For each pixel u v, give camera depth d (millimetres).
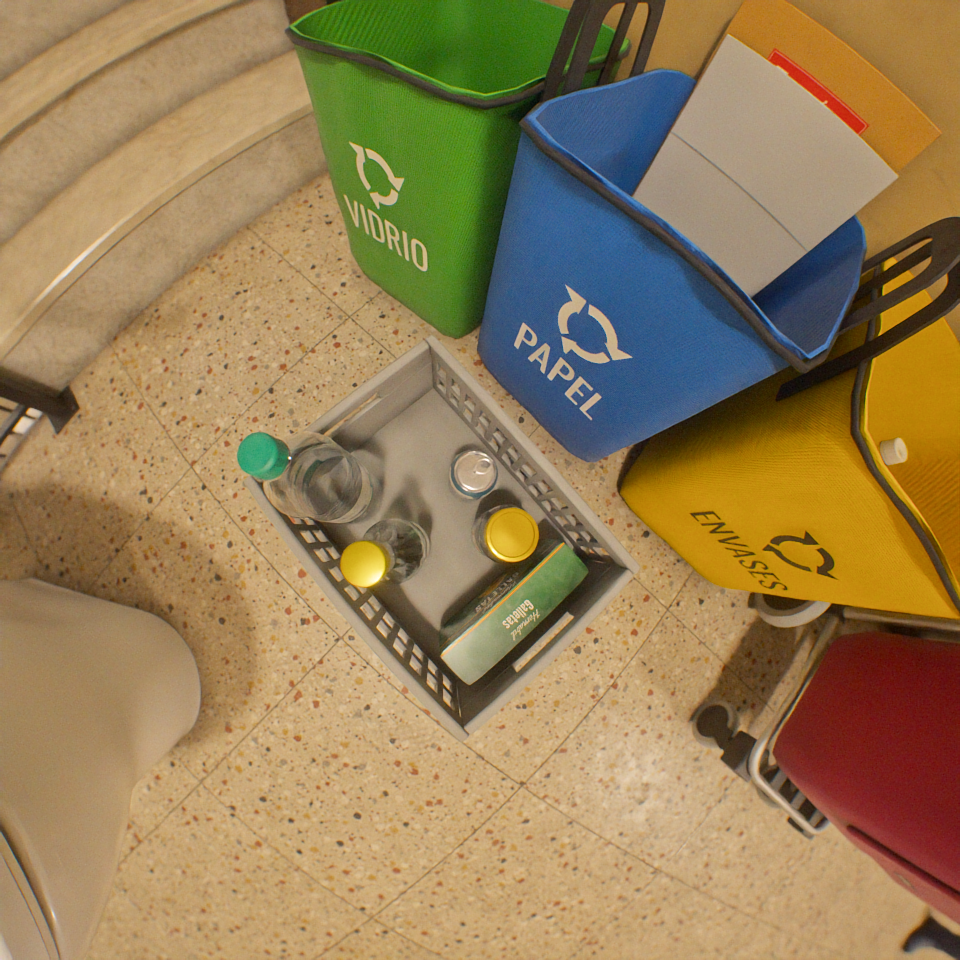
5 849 80
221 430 542
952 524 244
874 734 247
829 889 432
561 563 424
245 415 552
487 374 609
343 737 463
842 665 345
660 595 558
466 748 477
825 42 156
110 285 480
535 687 508
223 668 463
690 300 223
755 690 535
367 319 609
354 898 393
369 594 468
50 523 466
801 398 257
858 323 183
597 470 593
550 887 427
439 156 276
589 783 478
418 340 610
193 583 486
